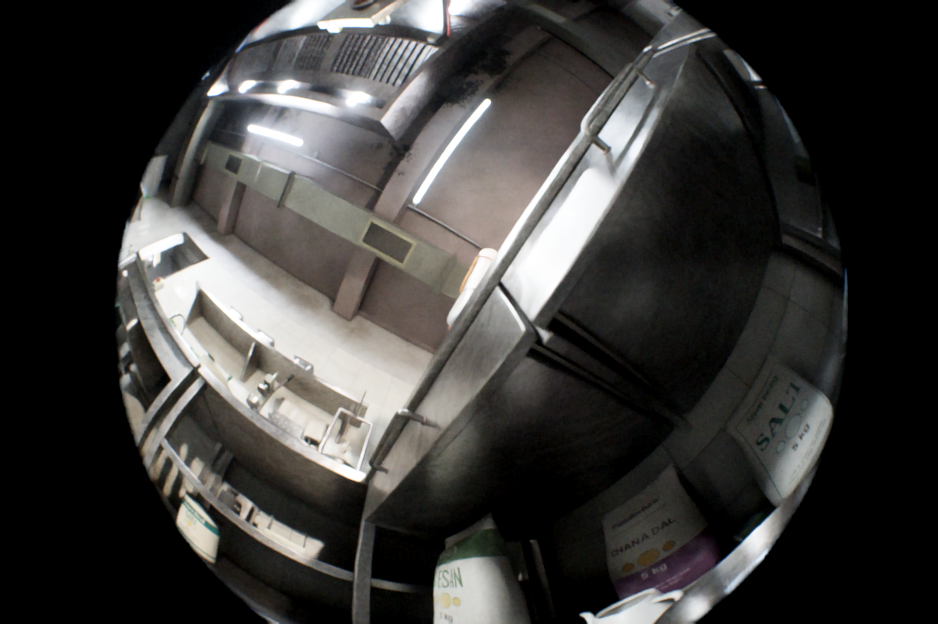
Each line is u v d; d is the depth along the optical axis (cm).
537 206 29.3
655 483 29.8
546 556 49.4
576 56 133.4
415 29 66.8
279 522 46.8
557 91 161.8
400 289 240.5
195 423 40.8
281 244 197.5
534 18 87.1
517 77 153.2
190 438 31.8
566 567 42.7
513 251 31.6
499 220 222.5
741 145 11.5
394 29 62.8
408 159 169.7
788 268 19.1
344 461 64.0
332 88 102.9
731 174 14.6
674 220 17.7
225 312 87.8
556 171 28.3
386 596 44.0
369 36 64.0
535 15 81.0
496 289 32.0
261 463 51.5
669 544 15.2
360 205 183.6
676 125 12.8
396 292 241.2
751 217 17.4
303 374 112.1
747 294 24.0
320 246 208.6
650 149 13.6
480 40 96.7
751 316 33.3
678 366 26.8
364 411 126.7
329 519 68.7
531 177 206.3
